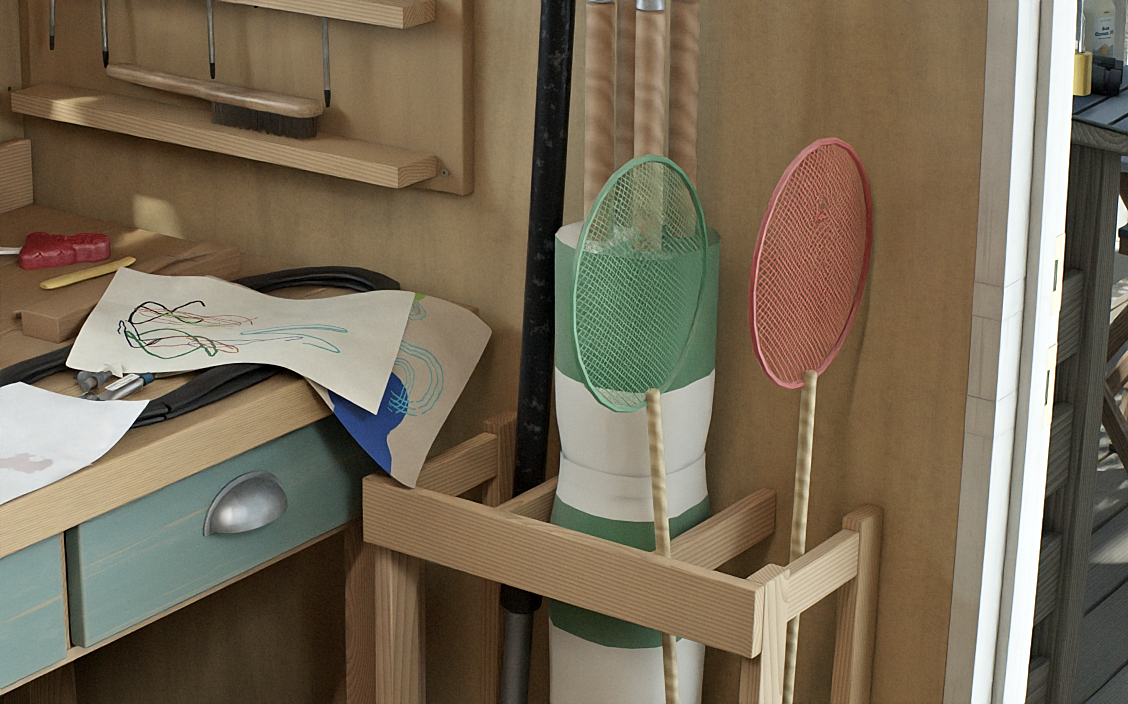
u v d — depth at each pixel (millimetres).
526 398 2323
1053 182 2138
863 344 2232
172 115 2604
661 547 2173
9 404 2191
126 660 2949
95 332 2347
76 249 2608
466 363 2422
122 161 2739
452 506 2285
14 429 2159
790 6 2186
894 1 2121
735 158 2264
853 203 2133
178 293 2450
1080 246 2569
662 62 2131
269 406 2254
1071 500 2653
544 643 2552
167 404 2206
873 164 2177
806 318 2112
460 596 2605
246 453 2290
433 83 2429
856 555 2241
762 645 2135
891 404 2230
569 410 2253
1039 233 2140
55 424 2155
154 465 2155
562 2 2188
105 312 2392
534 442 2336
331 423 2375
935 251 2161
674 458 2239
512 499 2318
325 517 2397
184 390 2217
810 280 2249
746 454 2341
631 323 2077
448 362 2408
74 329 2396
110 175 2756
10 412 2180
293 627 2766
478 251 2473
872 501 2268
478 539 2277
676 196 2208
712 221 2297
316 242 2599
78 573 2159
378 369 2317
